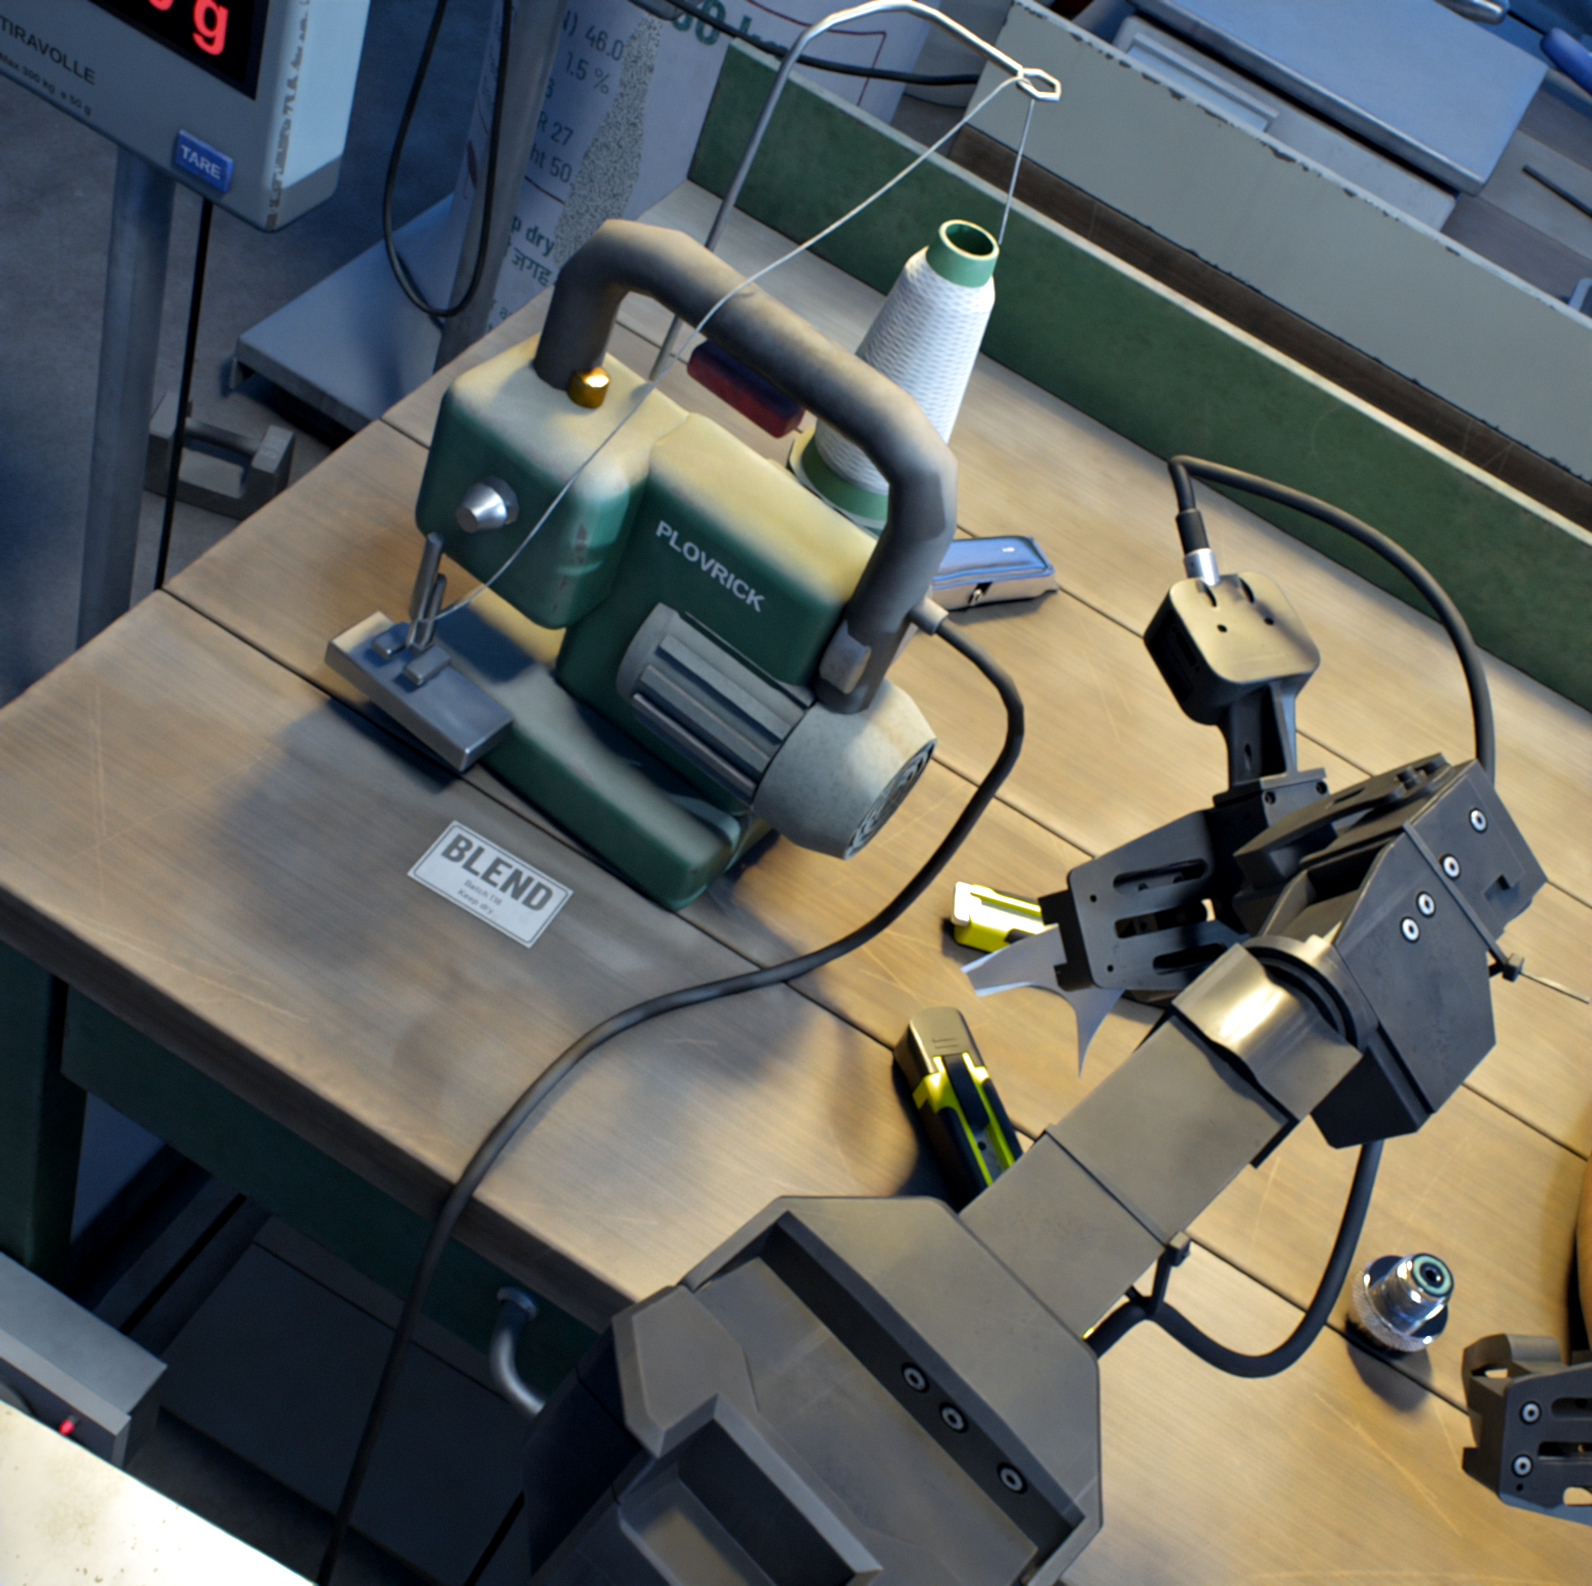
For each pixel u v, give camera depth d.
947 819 1.035
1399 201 1.495
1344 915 0.578
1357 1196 0.620
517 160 1.830
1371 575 1.283
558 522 0.836
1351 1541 0.841
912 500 0.775
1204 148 1.433
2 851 0.849
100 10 1.271
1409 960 0.578
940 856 0.883
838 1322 0.472
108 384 1.506
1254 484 0.717
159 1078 0.936
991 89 1.477
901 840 1.015
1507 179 1.735
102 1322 1.116
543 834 0.946
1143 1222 0.501
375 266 2.397
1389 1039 0.564
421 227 2.473
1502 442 1.462
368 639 0.927
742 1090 0.889
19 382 2.248
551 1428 0.420
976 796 0.854
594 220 2.124
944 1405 0.457
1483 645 1.277
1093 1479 0.451
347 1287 1.453
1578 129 1.852
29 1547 0.731
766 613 0.845
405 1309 0.861
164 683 0.932
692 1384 0.406
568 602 0.866
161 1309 1.429
